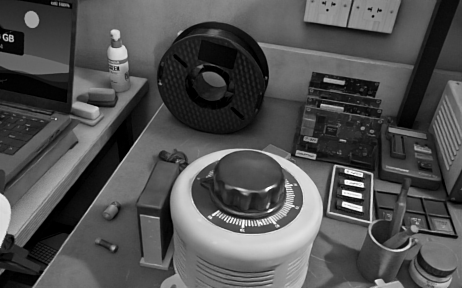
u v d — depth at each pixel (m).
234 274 0.484
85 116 0.867
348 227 0.658
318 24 0.878
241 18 0.909
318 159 0.782
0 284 0.720
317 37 0.894
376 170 0.773
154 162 0.755
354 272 0.591
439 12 0.740
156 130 0.833
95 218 0.643
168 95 0.802
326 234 0.644
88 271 0.568
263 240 0.470
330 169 0.768
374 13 0.811
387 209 0.688
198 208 0.504
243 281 0.516
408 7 0.820
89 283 0.554
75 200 1.384
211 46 0.729
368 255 0.564
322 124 0.750
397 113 0.915
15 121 0.761
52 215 0.842
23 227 0.648
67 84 0.771
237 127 0.814
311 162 0.781
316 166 0.772
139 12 0.955
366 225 0.657
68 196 0.890
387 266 0.554
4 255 0.279
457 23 0.816
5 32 0.776
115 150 1.215
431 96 0.877
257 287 0.499
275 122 0.879
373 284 0.577
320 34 0.889
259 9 0.889
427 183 0.728
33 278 1.172
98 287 0.550
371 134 0.739
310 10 0.836
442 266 0.551
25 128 0.748
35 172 0.717
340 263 0.602
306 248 0.496
